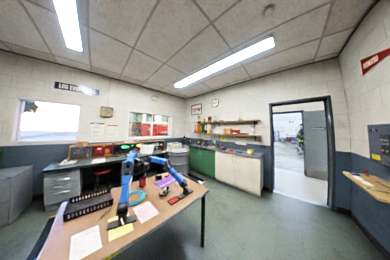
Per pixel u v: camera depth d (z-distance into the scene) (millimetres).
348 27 1016
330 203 1500
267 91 2363
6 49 1347
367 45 899
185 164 2609
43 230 1071
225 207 1755
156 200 967
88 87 2257
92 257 452
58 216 664
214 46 1595
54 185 1427
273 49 1578
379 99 848
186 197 1027
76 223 635
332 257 844
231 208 1727
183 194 1059
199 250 1061
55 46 1434
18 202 1206
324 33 1165
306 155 2826
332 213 1393
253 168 2098
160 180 1364
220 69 2245
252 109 2586
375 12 775
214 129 3347
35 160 1608
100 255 468
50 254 430
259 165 2023
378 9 753
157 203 926
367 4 781
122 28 1262
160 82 2933
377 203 882
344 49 1306
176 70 2313
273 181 2199
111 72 2353
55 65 1843
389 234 788
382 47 759
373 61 859
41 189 1624
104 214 744
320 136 2619
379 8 746
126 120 2839
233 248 1072
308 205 1651
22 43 1277
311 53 1560
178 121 4221
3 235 965
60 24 1097
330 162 1599
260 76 2470
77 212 728
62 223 615
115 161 2060
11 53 1409
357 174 970
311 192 2018
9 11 878
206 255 1007
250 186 2105
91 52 1660
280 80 2183
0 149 1270
